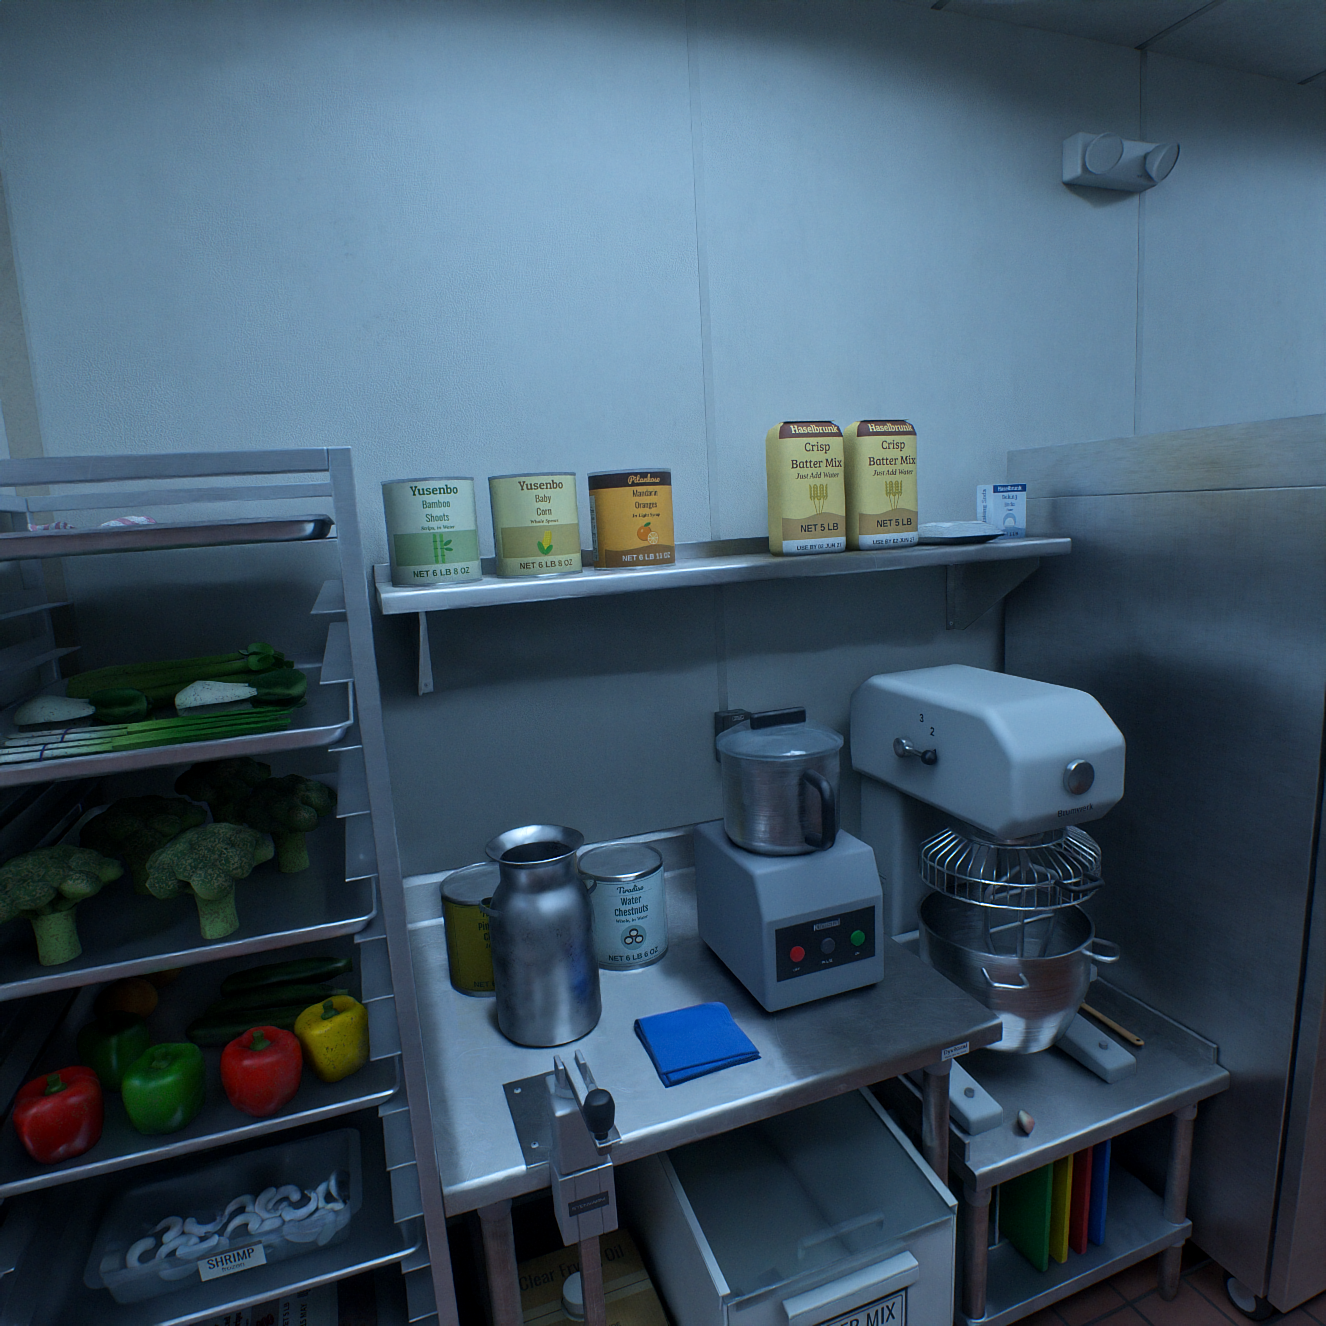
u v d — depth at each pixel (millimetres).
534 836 1364
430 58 1504
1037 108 1951
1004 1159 1426
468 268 1580
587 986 1295
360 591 914
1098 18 1886
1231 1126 1610
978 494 1867
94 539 829
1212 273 2207
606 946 1485
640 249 1684
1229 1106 1610
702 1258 1190
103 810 1436
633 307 1696
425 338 1572
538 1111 1133
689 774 1890
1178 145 1956
